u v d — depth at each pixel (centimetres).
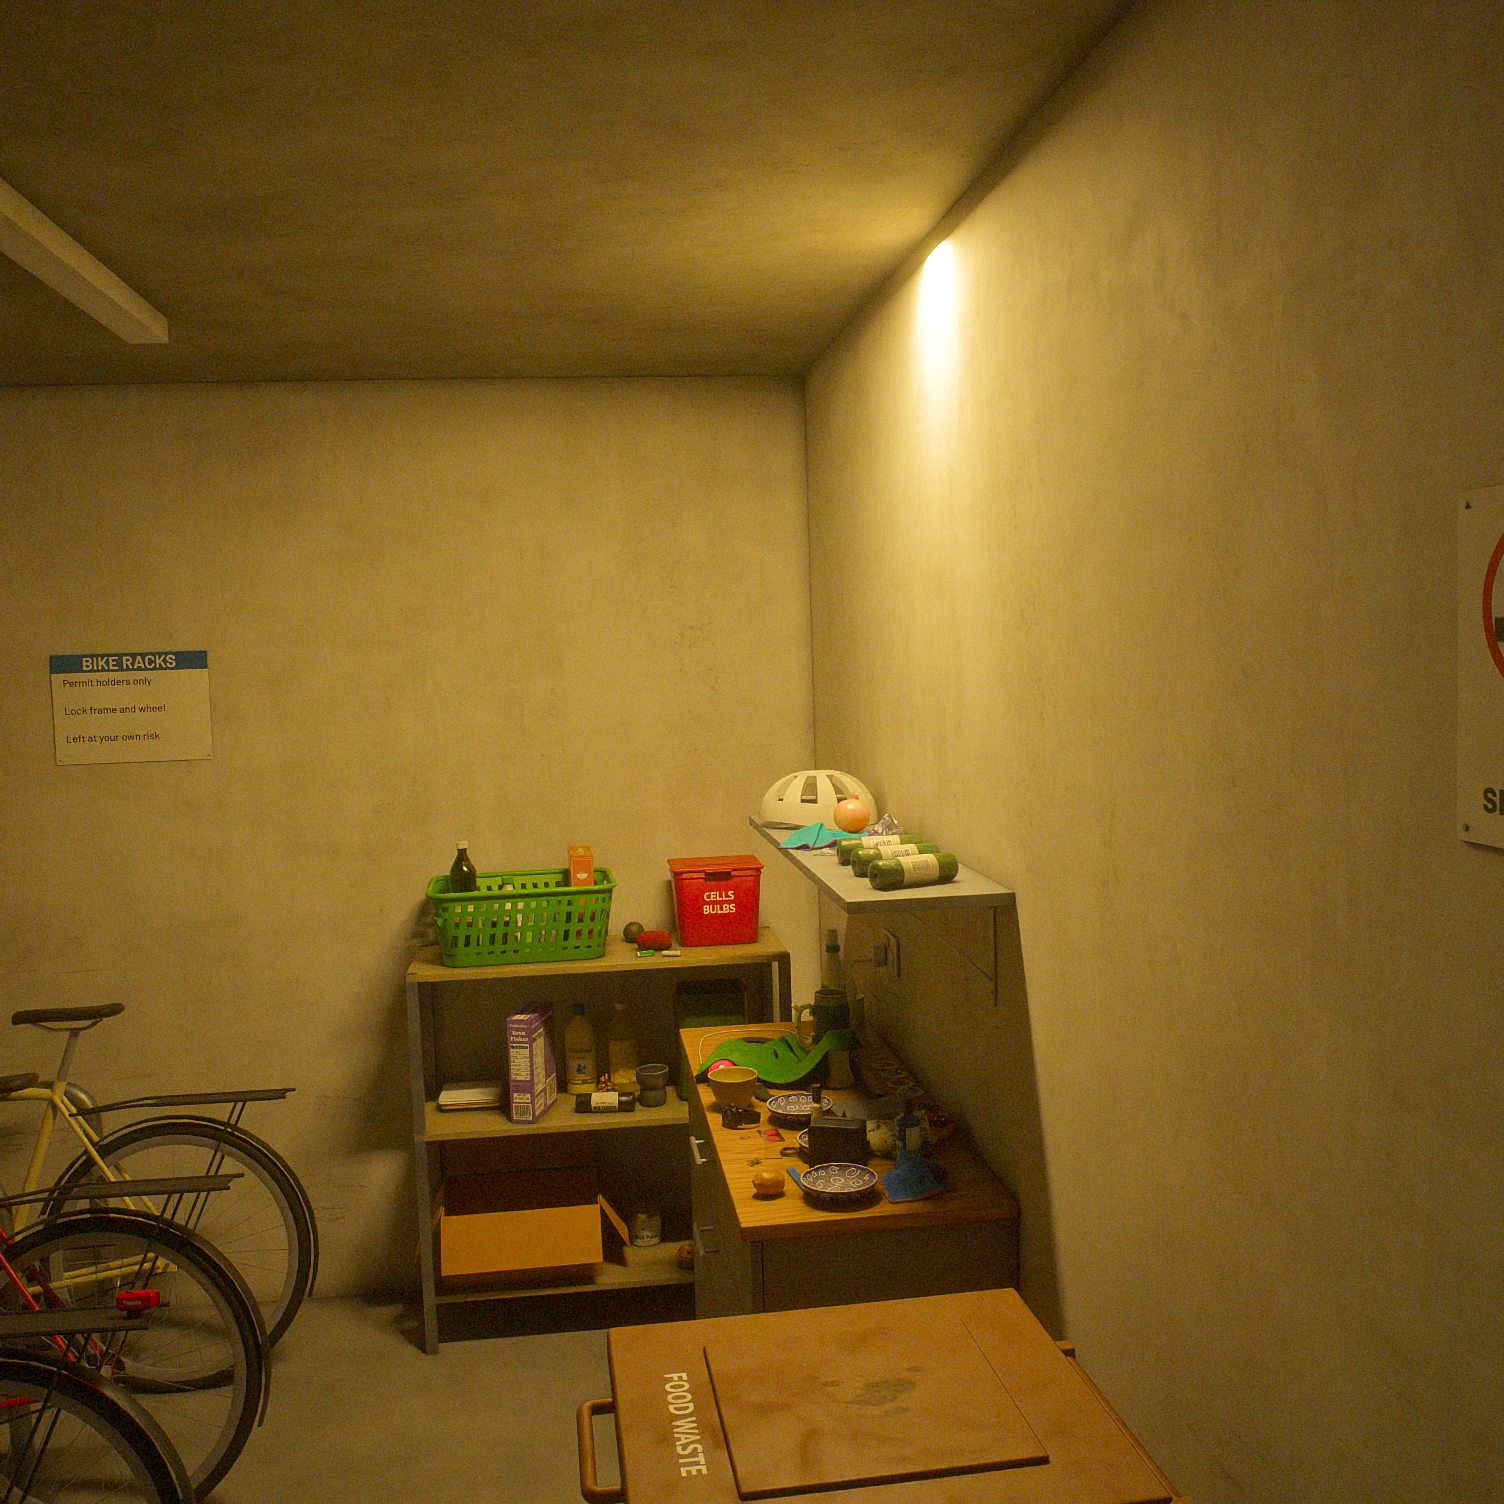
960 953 242.9
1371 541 125.3
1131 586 179.1
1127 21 171.8
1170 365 164.8
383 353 355.6
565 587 400.2
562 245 266.1
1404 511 120.1
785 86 192.8
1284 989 144.1
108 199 228.6
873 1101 285.8
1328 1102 136.2
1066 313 197.3
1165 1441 177.8
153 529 384.6
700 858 398.4
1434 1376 119.8
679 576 404.1
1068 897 206.5
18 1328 235.1
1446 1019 116.9
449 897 363.6
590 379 397.1
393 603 394.3
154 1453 237.6
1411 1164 122.6
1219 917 158.2
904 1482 143.9
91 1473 316.2
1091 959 198.2
